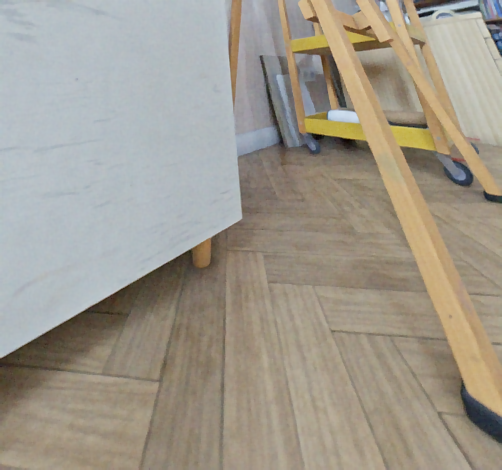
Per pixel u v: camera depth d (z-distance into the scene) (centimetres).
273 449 17.0
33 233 21.0
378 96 114.5
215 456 16.8
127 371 22.0
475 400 18.0
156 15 36.1
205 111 36.6
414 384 20.2
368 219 44.0
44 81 24.8
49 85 25.0
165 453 17.0
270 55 114.9
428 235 22.5
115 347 24.0
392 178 25.6
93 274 22.8
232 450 17.0
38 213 21.6
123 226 25.4
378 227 41.5
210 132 36.0
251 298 28.9
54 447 17.5
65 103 25.4
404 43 68.3
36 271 20.5
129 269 24.7
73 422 18.8
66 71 26.3
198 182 32.4
